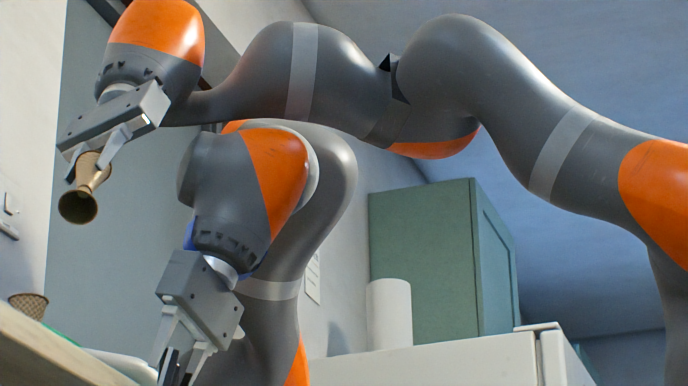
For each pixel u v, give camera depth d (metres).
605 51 4.031
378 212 4.036
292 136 1.820
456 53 1.845
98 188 2.884
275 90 1.863
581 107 1.857
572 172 1.806
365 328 3.844
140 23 1.849
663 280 1.800
